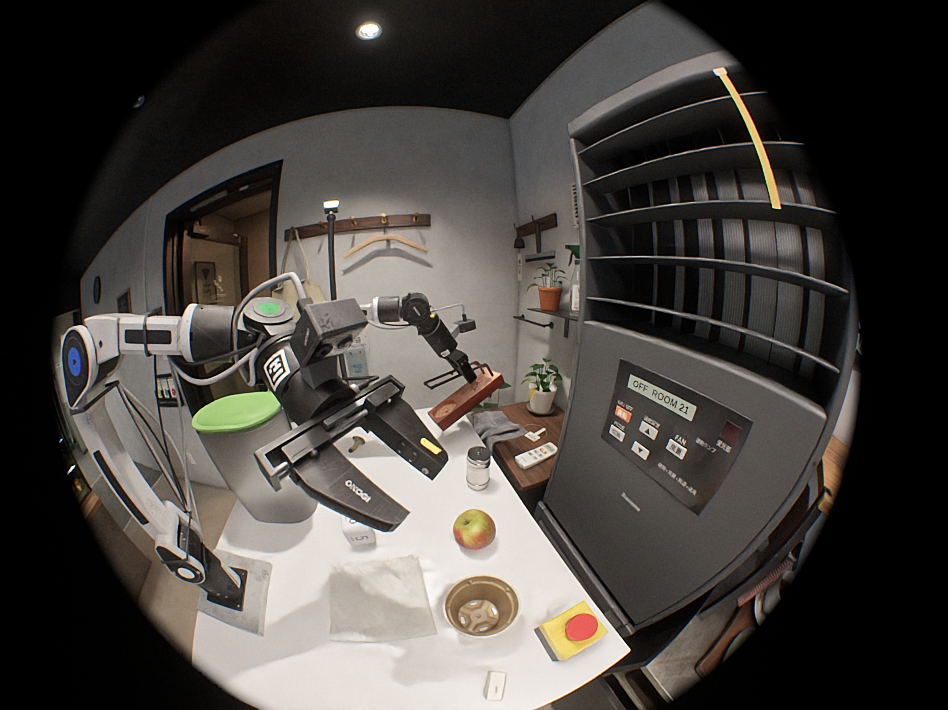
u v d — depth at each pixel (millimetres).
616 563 272
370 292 1047
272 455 111
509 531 345
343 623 152
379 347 1132
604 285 412
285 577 198
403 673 91
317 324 116
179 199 484
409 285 1085
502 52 376
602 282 408
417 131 844
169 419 798
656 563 184
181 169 378
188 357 119
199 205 595
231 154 553
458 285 1143
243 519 277
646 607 149
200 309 125
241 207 1467
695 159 117
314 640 107
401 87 604
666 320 344
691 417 195
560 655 89
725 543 81
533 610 188
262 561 200
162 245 524
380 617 177
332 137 742
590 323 399
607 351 362
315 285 915
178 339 108
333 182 836
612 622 182
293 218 835
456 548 317
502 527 356
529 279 1110
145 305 551
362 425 194
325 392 153
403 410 198
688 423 199
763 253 113
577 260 651
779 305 102
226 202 816
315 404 145
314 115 645
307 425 138
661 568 169
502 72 508
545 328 1032
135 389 596
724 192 148
